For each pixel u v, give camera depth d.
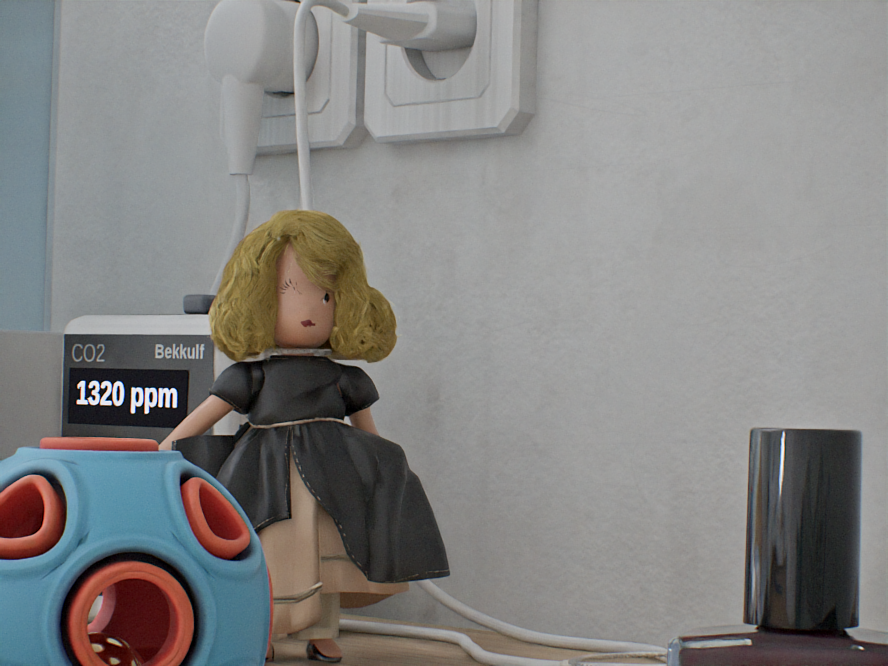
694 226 0.834
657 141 0.847
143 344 0.851
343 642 0.834
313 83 0.957
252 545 0.517
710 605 0.823
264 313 0.765
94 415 0.866
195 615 0.498
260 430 0.766
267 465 0.758
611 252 0.860
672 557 0.835
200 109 1.023
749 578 0.363
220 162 1.013
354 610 0.946
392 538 0.763
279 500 0.755
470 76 0.897
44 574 0.486
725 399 0.822
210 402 0.769
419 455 0.924
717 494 0.823
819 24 0.799
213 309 0.769
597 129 0.867
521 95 0.883
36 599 0.485
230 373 0.768
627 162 0.856
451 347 0.914
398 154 0.938
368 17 0.875
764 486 0.361
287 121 0.967
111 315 0.874
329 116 0.950
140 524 0.493
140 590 0.548
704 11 0.834
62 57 1.094
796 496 0.358
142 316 0.861
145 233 1.046
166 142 1.039
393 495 0.766
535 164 0.887
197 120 1.024
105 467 0.502
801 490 0.358
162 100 1.042
